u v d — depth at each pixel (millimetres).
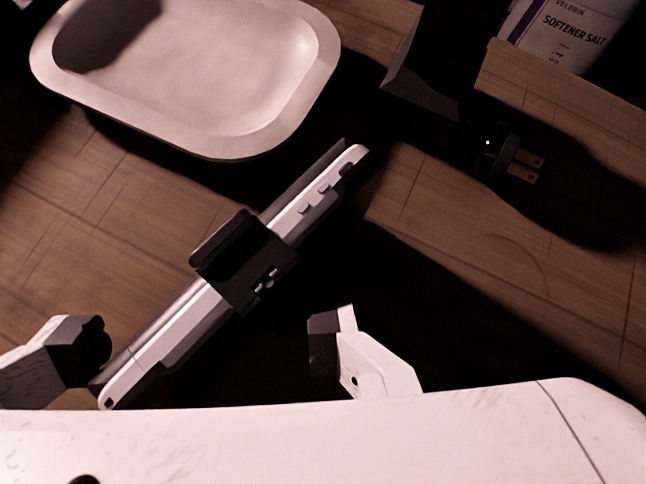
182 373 100
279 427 63
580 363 171
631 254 192
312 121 202
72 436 60
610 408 62
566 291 182
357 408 67
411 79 173
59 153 185
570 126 217
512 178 201
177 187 184
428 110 175
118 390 94
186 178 186
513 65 230
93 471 54
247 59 208
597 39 1031
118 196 180
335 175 120
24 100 194
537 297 180
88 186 180
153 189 183
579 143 214
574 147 212
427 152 202
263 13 206
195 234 177
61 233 172
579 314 179
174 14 216
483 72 225
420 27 146
